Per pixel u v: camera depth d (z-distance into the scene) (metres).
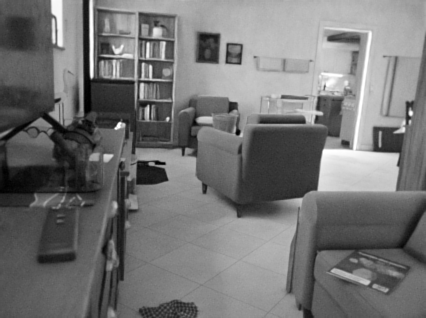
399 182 2.535
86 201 0.691
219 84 6.346
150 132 6.281
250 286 2.150
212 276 2.235
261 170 3.115
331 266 1.479
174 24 5.990
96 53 5.662
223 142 3.248
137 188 3.886
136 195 3.563
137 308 1.885
